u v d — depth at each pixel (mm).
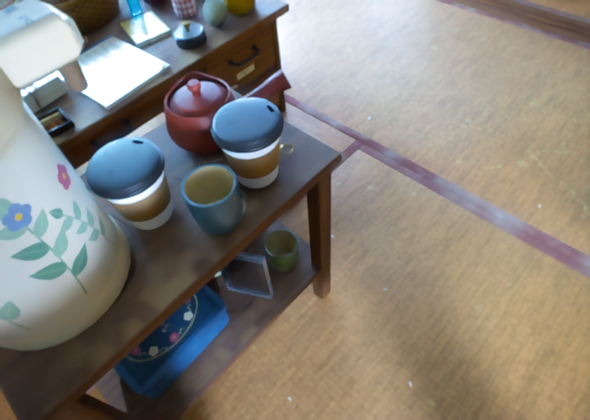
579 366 820
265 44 1123
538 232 1008
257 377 854
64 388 421
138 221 508
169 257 507
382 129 1267
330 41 1578
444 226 1040
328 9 1720
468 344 862
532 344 852
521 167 1136
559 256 965
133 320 460
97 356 439
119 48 993
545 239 995
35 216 346
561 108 1262
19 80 329
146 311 466
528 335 864
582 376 809
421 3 1692
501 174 1127
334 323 911
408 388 820
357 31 1605
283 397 827
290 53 1549
